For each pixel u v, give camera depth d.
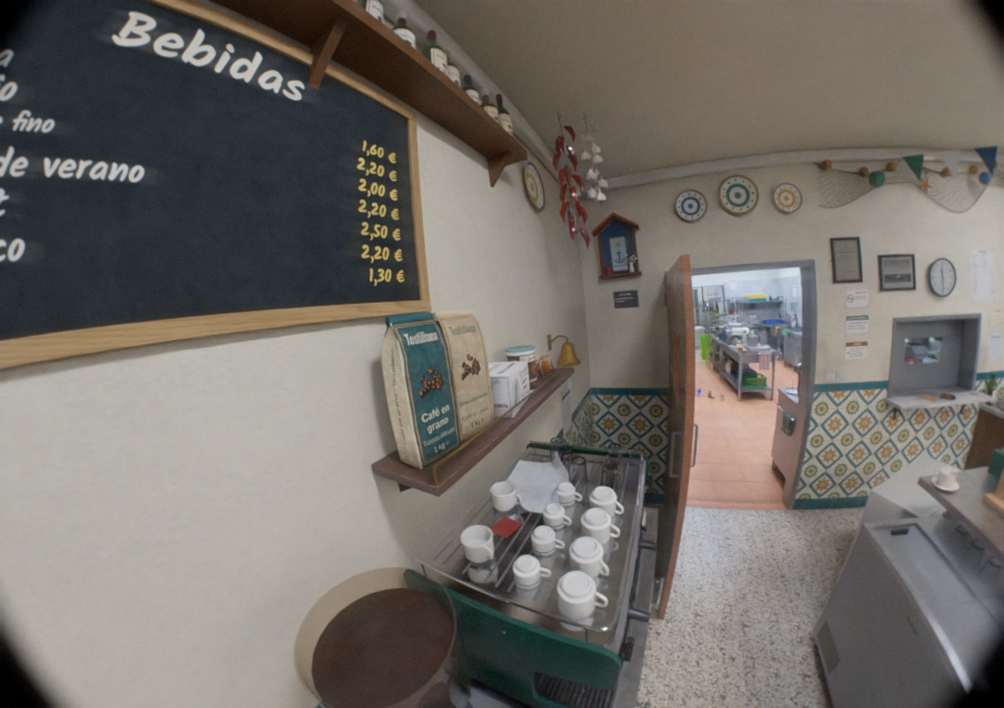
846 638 0.524
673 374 1.807
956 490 0.403
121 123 0.179
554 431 1.627
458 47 0.789
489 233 1.073
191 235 0.293
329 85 0.466
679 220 1.983
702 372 6.160
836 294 1.466
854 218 1.309
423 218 0.756
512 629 0.420
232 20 0.261
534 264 1.463
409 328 0.556
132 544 0.189
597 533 0.599
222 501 0.313
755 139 1.373
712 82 0.952
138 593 0.173
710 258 1.915
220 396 0.335
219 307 0.334
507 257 1.197
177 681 0.159
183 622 0.208
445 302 0.832
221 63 0.277
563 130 1.442
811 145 1.294
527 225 1.412
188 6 0.192
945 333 1.043
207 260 0.316
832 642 0.589
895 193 1.088
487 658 0.480
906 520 0.565
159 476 0.244
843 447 1.500
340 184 0.518
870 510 0.884
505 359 1.139
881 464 1.314
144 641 0.151
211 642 0.229
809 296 1.585
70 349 0.157
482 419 0.717
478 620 0.463
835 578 1.011
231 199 0.339
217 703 0.188
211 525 0.290
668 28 0.702
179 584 0.225
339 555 0.471
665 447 2.257
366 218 0.580
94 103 0.139
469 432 0.682
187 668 0.181
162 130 0.231
